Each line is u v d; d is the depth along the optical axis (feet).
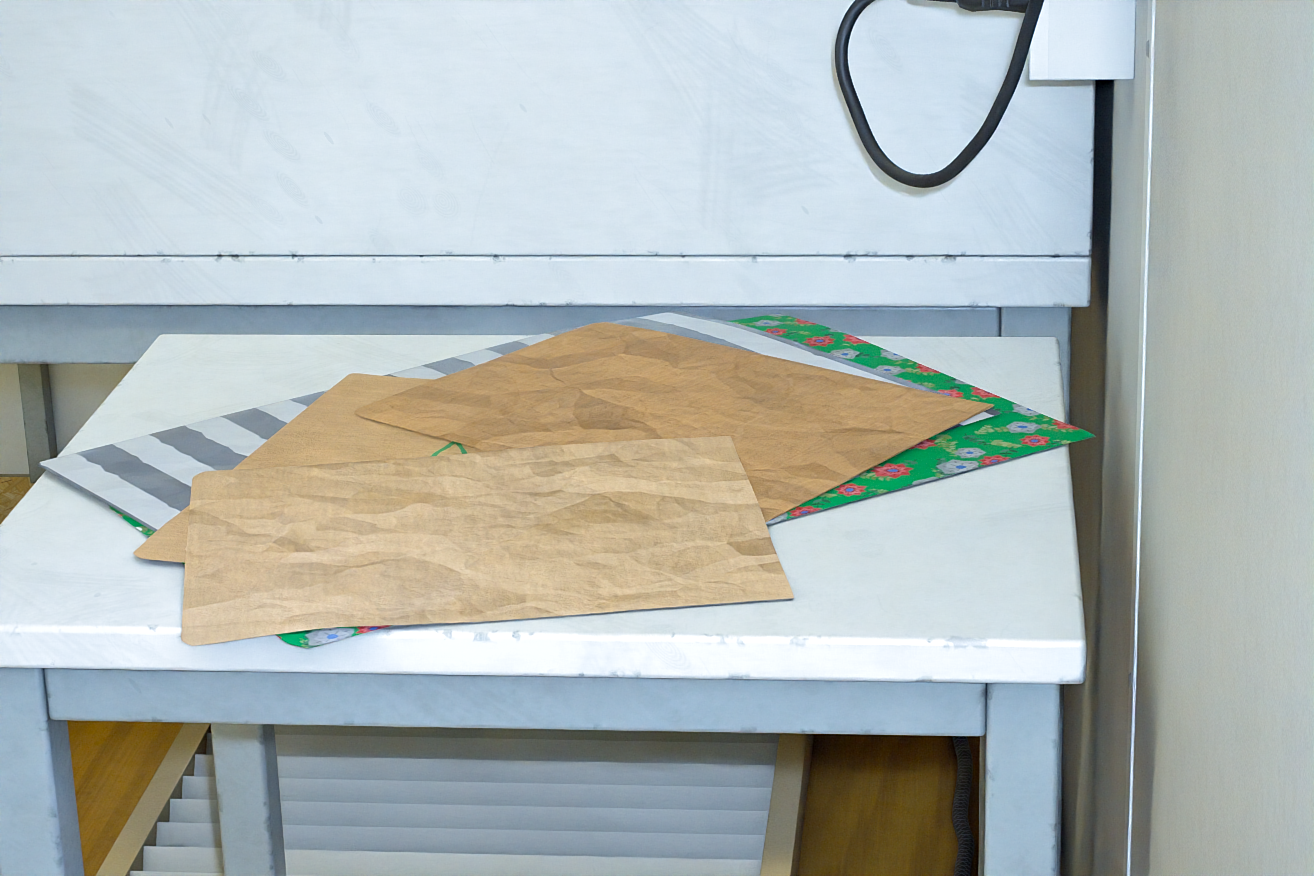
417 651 3.946
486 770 7.397
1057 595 3.992
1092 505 5.938
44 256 5.493
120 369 11.762
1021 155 5.234
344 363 5.038
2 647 4.007
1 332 5.591
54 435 11.859
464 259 5.407
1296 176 2.317
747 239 5.339
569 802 7.254
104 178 5.421
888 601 3.989
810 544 4.193
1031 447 4.528
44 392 11.725
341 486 4.426
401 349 5.102
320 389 4.910
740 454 4.519
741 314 5.431
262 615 3.981
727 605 3.992
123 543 4.273
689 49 5.228
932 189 5.272
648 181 5.320
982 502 4.329
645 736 7.590
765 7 5.188
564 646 3.921
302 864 6.966
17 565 4.204
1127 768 4.534
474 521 4.274
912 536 4.210
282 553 4.175
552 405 4.751
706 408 4.718
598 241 5.369
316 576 4.093
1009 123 5.216
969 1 4.602
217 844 7.105
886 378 4.854
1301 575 2.265
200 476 4.477
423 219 5.387
